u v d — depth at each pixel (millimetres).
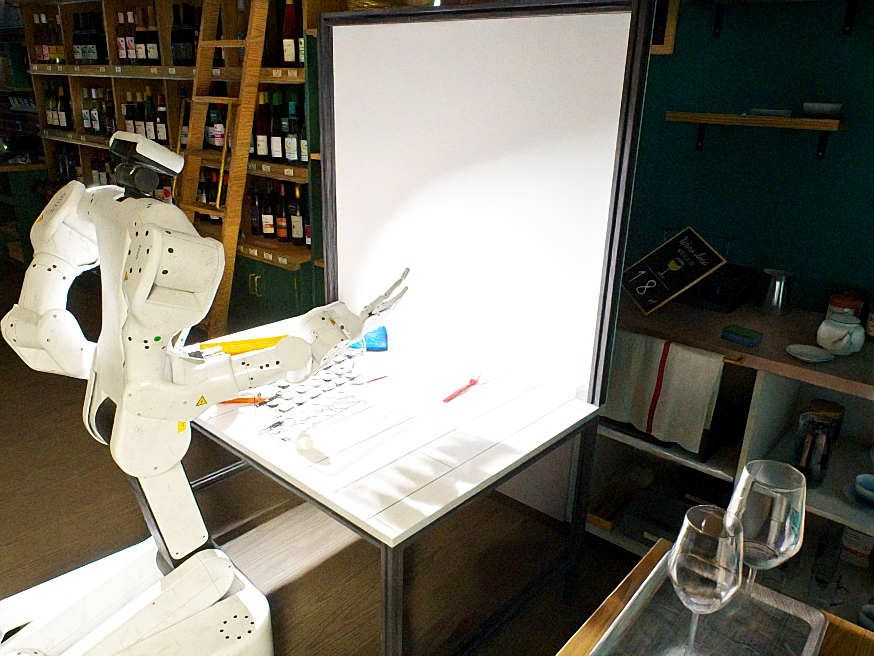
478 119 2029
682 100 2355
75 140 4751
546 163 1908
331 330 1412
